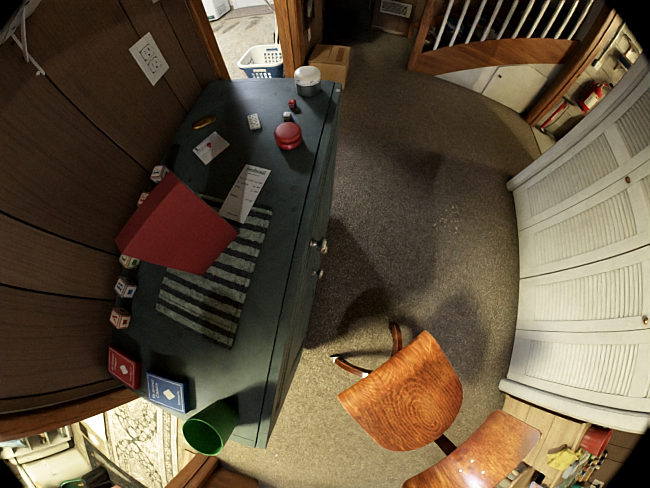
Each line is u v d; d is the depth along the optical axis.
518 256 1.183
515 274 1.153
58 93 0.131
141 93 0.310
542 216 0.963
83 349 0.256
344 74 1.418
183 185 0.207
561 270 0.769
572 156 0.661
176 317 0.346
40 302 0.169
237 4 2.306
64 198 0.212
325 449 0.941
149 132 0.377
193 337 0.341
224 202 0.397
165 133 0.428
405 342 1.096
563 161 0.745
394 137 1.432
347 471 0.886
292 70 1.352
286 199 0.399
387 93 1.562
